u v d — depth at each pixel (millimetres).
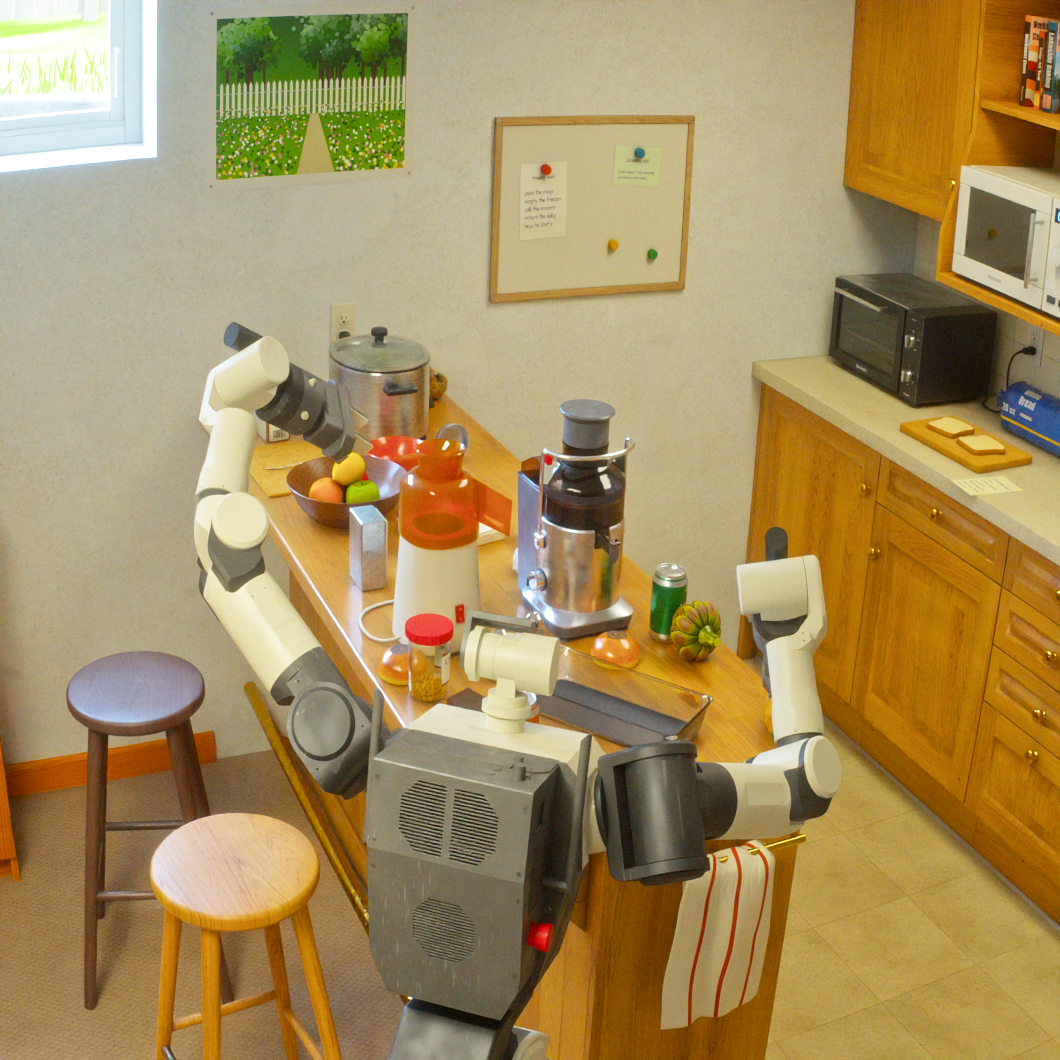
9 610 3683
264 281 3700
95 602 3783
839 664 4235
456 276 3924
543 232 3975
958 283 3785
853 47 4198
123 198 3468
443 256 3888
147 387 3657
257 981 3257
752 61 4083
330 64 3577
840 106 4258
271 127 3568
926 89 3919
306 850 2568
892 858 3796
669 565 2699
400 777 1680
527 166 3890
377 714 1776
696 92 4041
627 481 4374
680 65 3992
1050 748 3407
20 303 3440
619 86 3936
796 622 2114
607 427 2628
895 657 3977
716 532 4578
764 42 4078
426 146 3763
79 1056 2970
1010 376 4206
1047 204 3434
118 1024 3078
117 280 3531
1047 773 3424
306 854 2558
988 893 3653
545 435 4203
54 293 3470
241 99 3511
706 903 2334
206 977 2432
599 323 4157
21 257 3403
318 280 3762
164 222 3534
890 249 4511
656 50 3946
